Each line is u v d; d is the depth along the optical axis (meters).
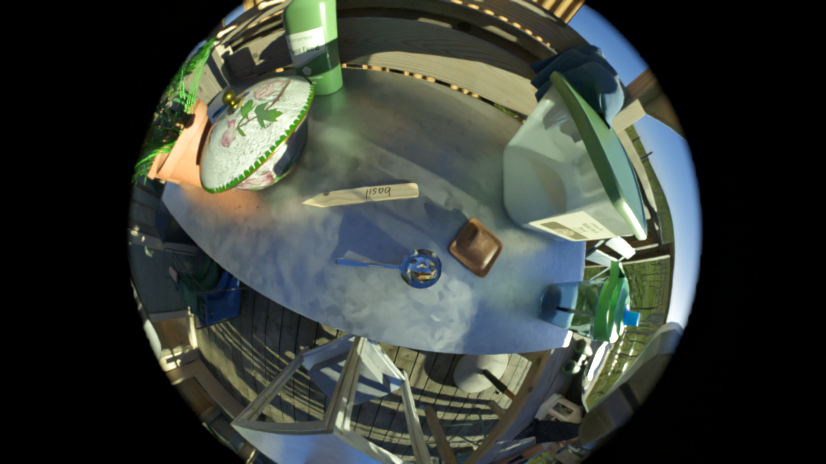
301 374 0.745
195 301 0.304
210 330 0.595
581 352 0.271
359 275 0.166
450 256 0.184
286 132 0.101
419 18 0.143
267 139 0.093
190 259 0.618
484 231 0.192
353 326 0.155
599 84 0.056
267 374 0.672
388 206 0.183
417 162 0.199
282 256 0.155
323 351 0.699
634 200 0.073
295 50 0.104
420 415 0.803
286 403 0.633
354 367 0.415
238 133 0.077
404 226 0.182
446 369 0.914
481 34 0.151
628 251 0.353
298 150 0.146
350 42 0.171
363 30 0.147
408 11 0.128
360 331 0.155
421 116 0.215
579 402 0.178
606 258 0.410
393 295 0.168
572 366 0.261
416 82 0.231
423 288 0.159
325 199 0.172
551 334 0.188
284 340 0.780
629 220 0.068
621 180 0.066
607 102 0.061
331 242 0.167
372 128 0.199
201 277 0.550
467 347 0.168
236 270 0.138
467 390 0.852
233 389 0.482
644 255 0.384
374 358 0.739
